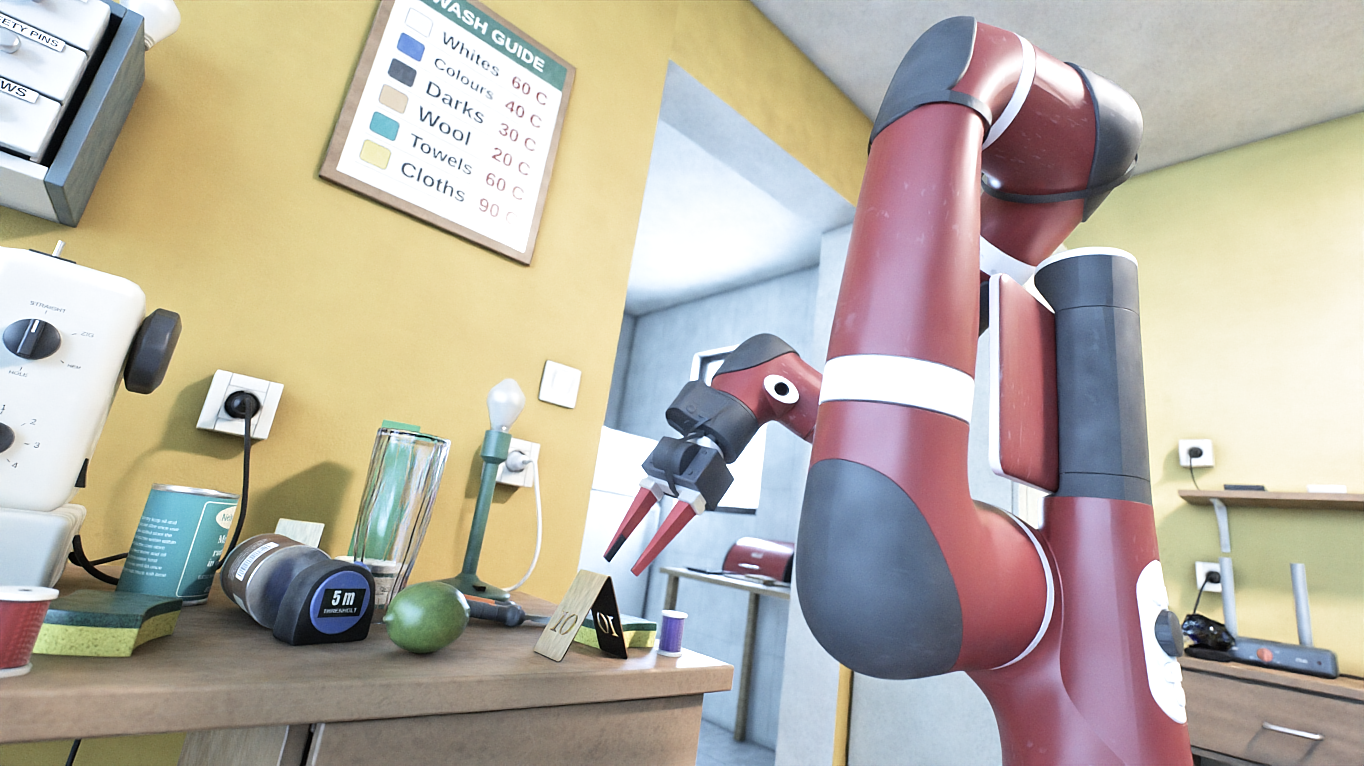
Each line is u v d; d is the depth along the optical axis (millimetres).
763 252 3329
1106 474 461
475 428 1086
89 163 704
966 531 386
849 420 403
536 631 711
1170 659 421
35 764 682
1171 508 1928
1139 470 461
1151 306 2128
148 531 559
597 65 1366
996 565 405
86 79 685
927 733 1561
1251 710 1375
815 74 1986
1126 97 496
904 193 428
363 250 989
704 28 1631
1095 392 480
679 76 1583
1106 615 432
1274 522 1739
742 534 3240
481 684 486
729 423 714
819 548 397
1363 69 1699
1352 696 1265
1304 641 1506
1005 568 412
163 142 825
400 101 1042
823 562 392
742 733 2812
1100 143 490
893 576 368
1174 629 422
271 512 866
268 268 895
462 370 1081
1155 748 399
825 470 409
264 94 914
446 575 1023
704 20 1635
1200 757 1698
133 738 740
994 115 465
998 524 443
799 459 3101
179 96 842
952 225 414
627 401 4388
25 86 614
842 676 1737
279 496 874
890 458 383
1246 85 1815
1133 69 1823
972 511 401
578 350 1252
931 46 464
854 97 2111
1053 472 483
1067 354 501
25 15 617
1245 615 1729
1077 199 529
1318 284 1810
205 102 862
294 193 929
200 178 849
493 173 1148
